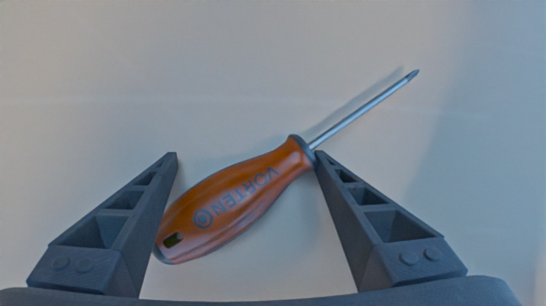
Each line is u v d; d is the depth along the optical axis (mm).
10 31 129
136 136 130
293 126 136
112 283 55
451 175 140
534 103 149
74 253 58
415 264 59
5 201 122
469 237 138
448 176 140
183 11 136
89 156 128
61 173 126
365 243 70
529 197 143
